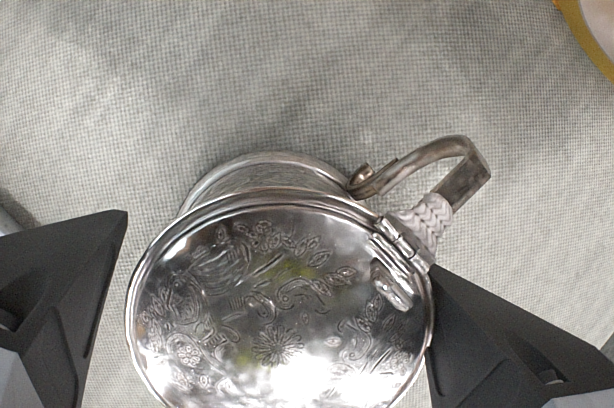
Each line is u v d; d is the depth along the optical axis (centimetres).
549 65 15.0
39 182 14.4
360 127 15.1
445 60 14.7
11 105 13.5
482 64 14.8
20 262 6.6
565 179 16.4
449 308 9.7
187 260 8.8
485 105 15.2
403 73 14.7
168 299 9.0
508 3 14.2
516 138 15.7
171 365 9.3
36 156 14.2
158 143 14.6
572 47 14.8
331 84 14.6
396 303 7.9
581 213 16.9
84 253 7.7
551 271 17.5
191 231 8.8
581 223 17.1
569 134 15.8
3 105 13.4
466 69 14.8
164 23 13.4
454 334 9.2
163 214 15.3
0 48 12.8
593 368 7.1
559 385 6.4
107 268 9.4
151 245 9.0
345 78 14.6
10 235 7.4
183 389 9.6
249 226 8.8
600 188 16.7
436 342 10.1
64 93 13.7
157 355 9.3
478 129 15.5
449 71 14.8
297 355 9.2
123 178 14.8
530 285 17.6
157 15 13.3
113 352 16.6
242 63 14.1
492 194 16.2
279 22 13.8
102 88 13.8
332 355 9.3
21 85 13.3
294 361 9.2
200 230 8.8
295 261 8.9
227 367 9.2
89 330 8.1
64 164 14.4
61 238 8.0
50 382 5.5
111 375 16.9
